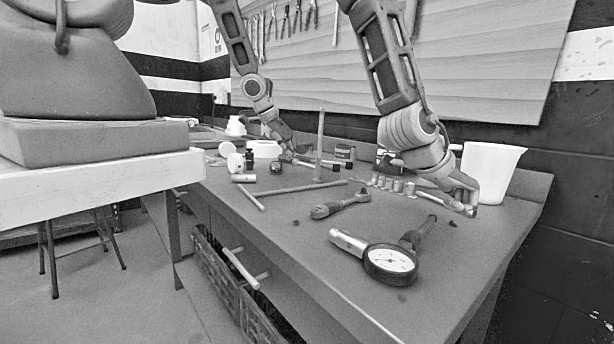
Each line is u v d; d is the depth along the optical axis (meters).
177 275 1.410
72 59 0.235
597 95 0.560
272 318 1.058
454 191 0.487
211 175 0.728
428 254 0.378
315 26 1.161
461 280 0.322
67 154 0.233
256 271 0.526
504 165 0.575
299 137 1.385
